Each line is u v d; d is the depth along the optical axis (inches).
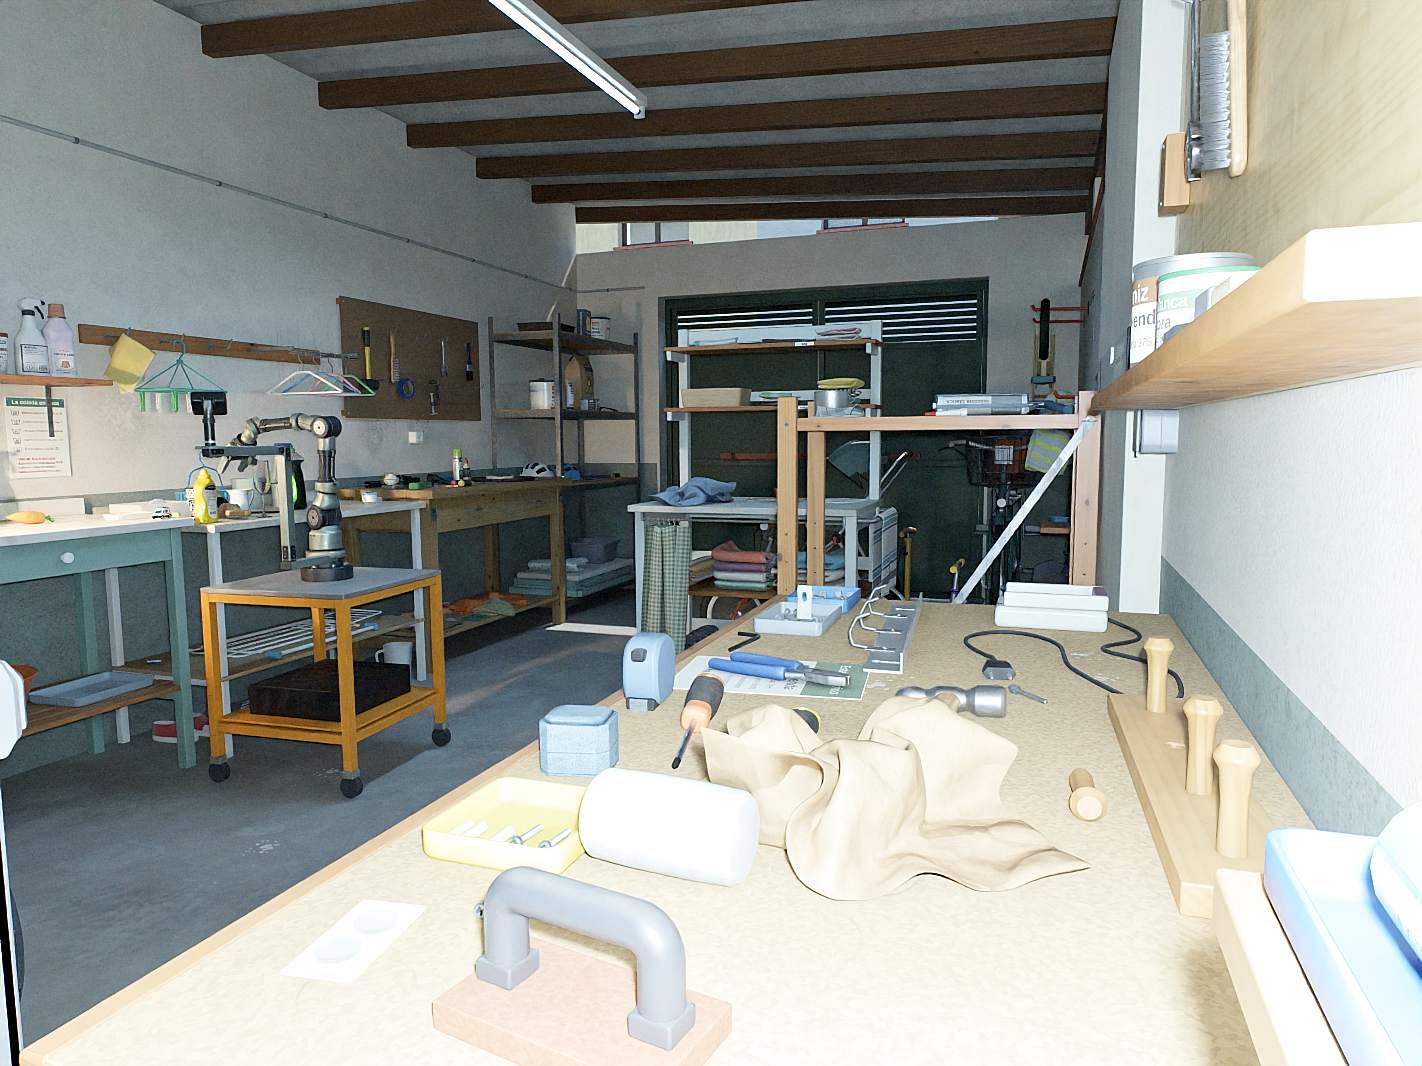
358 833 107.15
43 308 128.69
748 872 22.22
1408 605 19.33
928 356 248.66
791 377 261.88
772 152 199.48
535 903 16.33
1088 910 20.66
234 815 112.55
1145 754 28.34
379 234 192.62
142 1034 16.60
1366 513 22.01
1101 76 152.58
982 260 234.99
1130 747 28.98
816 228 443.59
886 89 164.08
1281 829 8.48
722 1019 16.16
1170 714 32.34
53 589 131.08
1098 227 151.78
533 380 231.29
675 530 157.93
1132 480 59.53
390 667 132.68
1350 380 23.46
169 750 136.29
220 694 122.42
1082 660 43.36
